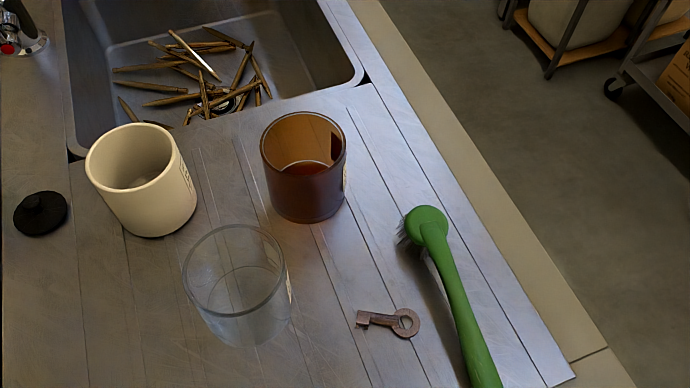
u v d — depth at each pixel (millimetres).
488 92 1867
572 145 1731
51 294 466
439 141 576
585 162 1690
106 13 880
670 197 1615
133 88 876
